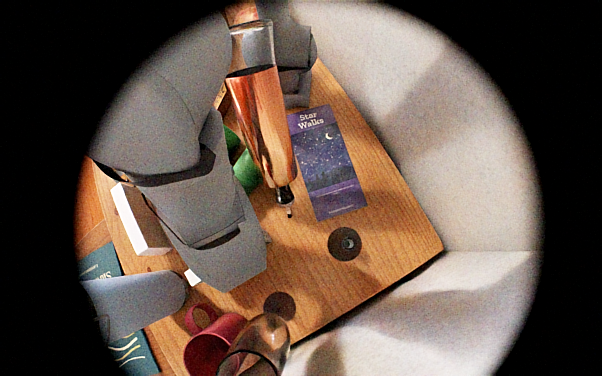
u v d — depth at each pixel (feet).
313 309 1.202
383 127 1.294
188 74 0.209
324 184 1.277
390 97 1.082
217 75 0.273
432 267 1.252
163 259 1.215
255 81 0.644
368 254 1.241
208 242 0.670
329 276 1.223
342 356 0.895
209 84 0.255
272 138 0.804
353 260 1.235
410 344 0.721
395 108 1.098
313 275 1.222
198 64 0.221
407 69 0.870
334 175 1.284
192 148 0.255
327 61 1.419
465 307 0.722
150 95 0.170
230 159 1.288
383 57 0.951
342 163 1.293
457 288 0.874
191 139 0.245
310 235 1.246
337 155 1.298
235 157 1.290
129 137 0.201
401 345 0.745
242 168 1.106
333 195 1.271
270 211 1.258
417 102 0.935
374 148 1.312
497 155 0.704
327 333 1.212
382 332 0.905
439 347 0.620
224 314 1.161
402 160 1.301
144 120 0.185
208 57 0.237
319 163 1.291
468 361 0.496
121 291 0.714
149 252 1.053
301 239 1.243
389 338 0.832
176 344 1.162
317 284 1.217
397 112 1.102
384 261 1.238
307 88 1.250
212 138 0.360
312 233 1.248
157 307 0.887
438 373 0.525
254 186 1.177
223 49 0.269
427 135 0.997
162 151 0.231
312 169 1.286
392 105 1.105
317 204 1.263
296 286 1.214
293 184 1.278
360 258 1.237
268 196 1.267
